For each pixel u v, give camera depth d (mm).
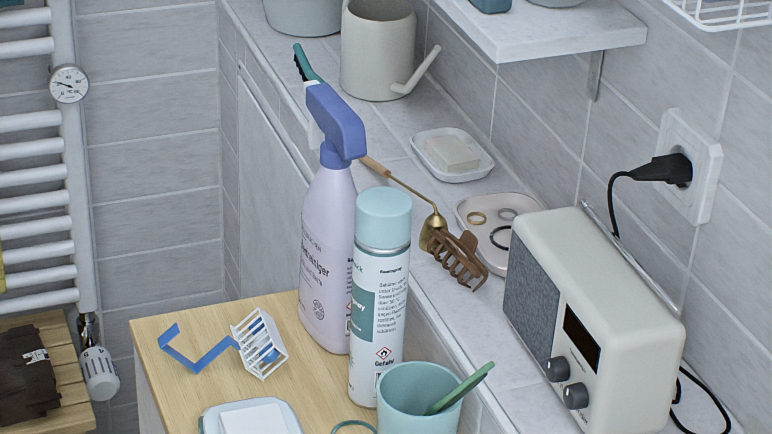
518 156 1454
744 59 1036
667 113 1134
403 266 1184
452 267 1272
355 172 1455
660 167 1117
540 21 1155
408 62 1587
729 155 1076
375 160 1480
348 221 1256
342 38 1584
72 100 1719
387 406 1129
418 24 1670
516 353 1199
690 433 1114
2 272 1817
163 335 1274
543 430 1113
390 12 1626
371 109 1581
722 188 1095
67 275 1869
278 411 1199
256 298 1409
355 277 1196
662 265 1203
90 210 1953
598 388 1059
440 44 1612
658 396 1077
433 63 1643
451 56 1586
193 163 1974
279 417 1192
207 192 2011
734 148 1068
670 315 1059
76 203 1831
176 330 1265
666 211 1182
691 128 1106
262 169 1722
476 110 1542
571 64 1305
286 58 1686
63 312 1972
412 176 1454
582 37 1137
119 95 1869
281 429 1179
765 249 1050
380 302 1195
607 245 1140
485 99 1513
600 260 1120
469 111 1562
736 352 1113
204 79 1905
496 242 1337
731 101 1061
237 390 1281
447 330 1223
